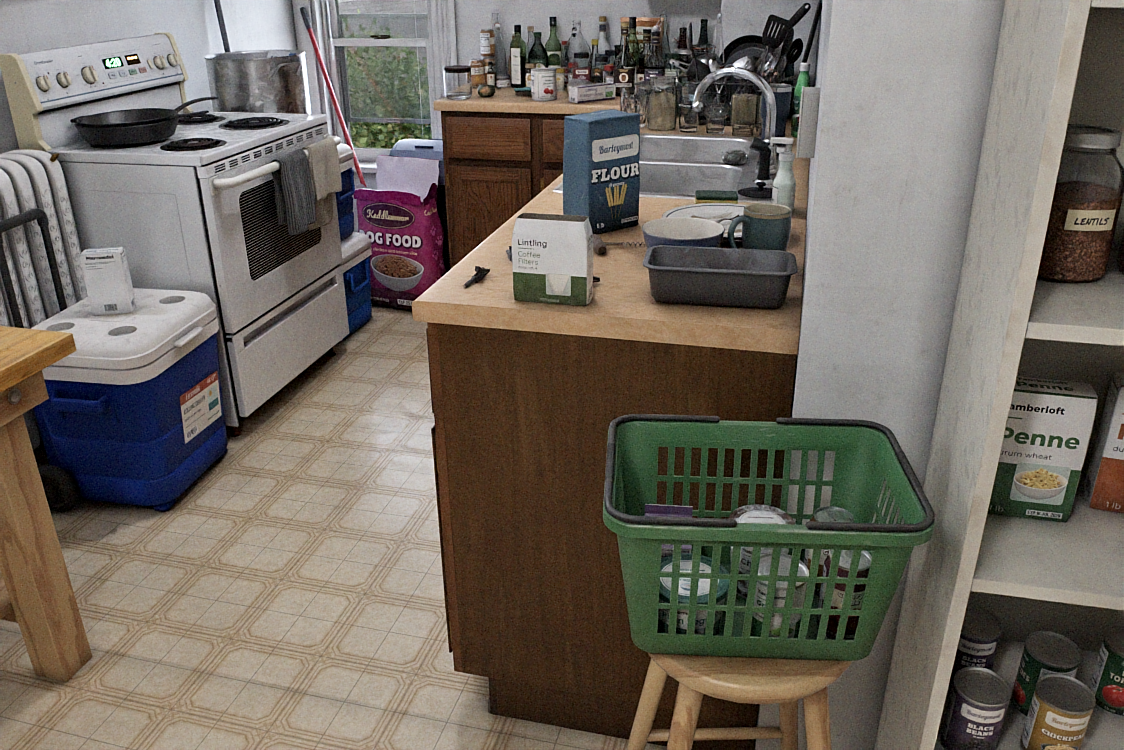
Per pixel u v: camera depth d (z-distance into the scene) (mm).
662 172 2580
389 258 4023
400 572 2379
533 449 1634
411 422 3144
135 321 2543
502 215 3863
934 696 1189
